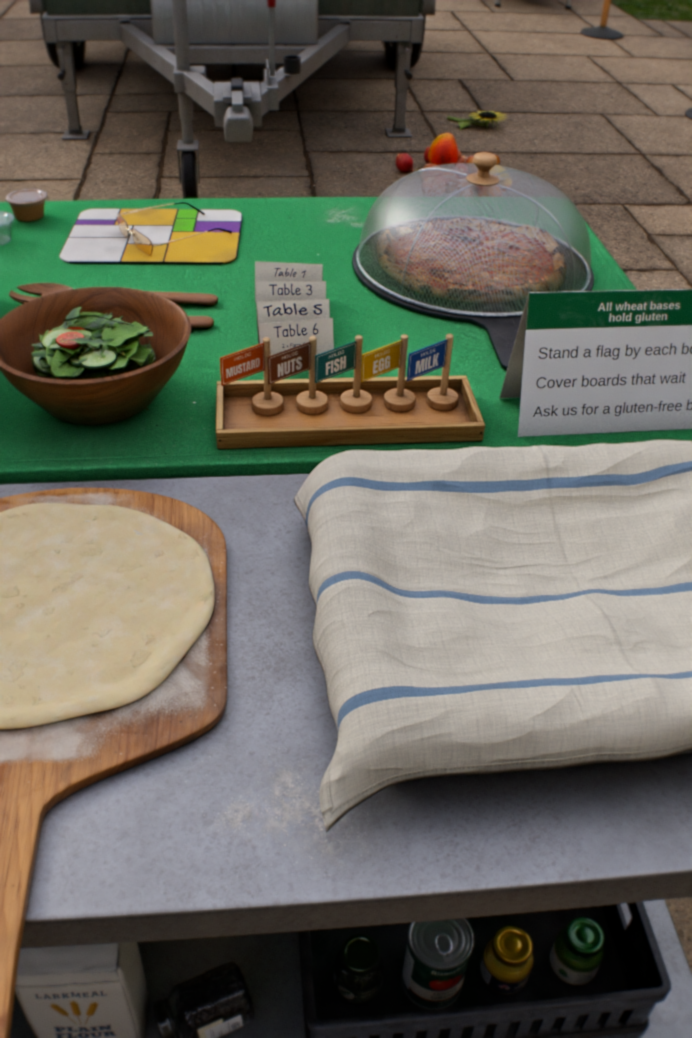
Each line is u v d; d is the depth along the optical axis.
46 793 0.667
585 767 0.713
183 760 0.707
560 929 1.174
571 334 1.008
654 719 0.656
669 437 1.061
